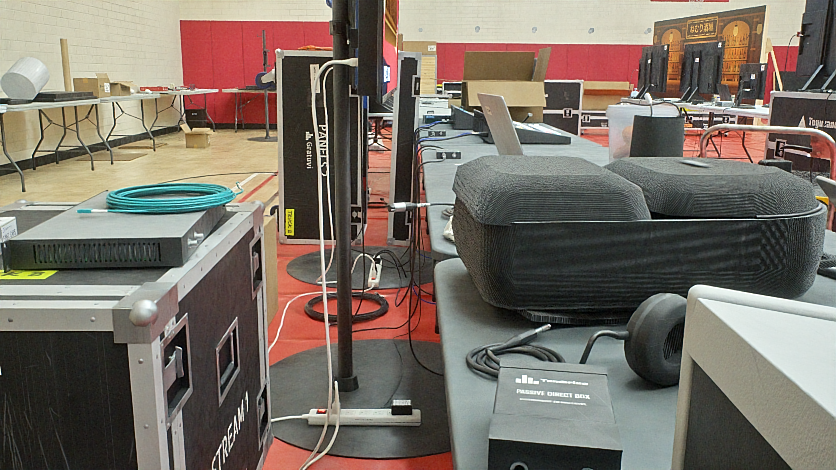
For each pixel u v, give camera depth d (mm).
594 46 21100
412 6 20803
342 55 2130
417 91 4187
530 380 559
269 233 2967
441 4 20808
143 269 1071
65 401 918
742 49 15295
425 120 4208
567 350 756
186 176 7232
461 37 21023
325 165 4280
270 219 3021
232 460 1347
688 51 8494
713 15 16363
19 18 7501
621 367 713
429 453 1972
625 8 20940
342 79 2145
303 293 3418
